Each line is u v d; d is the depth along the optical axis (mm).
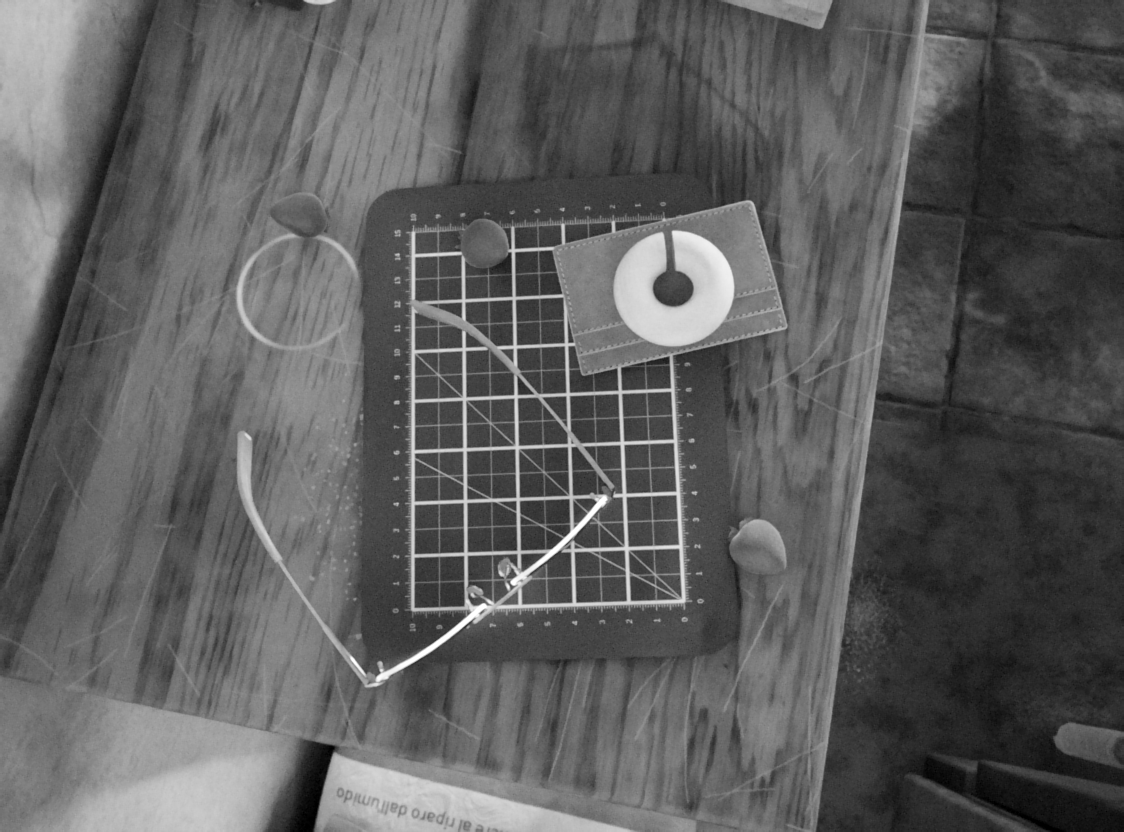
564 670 502
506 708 500
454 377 532
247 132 573
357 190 562
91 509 535
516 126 563
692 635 498
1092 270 1320
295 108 574
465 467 522
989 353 1308
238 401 541
